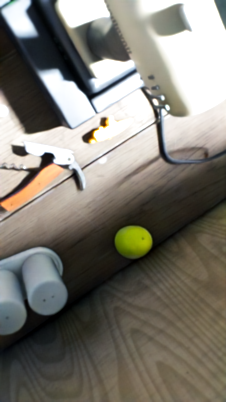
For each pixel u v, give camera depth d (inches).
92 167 20.62
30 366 19.82
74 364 18.37
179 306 18.13
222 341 15.33
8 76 18.28
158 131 21.19
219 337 15.56
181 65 10.53
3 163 18.96
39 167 19.39
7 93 18.46
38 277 18.04
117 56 14.20
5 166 19.28
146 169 21.55
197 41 10.32
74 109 17.59
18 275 20.55
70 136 19.84
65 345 19.84
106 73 16.46
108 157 20.74
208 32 10.40
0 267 20.16
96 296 22.05
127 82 17.98
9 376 19.97
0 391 19.35
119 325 19.09
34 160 19.62
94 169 20.68
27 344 21.50
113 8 10.46
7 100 18.54
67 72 17.10
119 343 18.06
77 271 21.88
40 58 16.63
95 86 17.09
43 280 17.66
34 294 17.59
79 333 20.08
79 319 21.06
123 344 17.88
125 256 21.19
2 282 18.83
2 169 19.27
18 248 20.55
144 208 22.11
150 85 11.36
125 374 16.36
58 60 16.86
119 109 20.23
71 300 22.23
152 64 10.77
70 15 15.36
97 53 15.49
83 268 21.95
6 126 18.82
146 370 16.00
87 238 21.56
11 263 20.28
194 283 18.93
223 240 20.58
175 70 10.61
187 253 21.19
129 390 15.58
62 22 15.65
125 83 17.97
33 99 18.87
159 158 21.61
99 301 21.52
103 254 22.09
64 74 17.08
